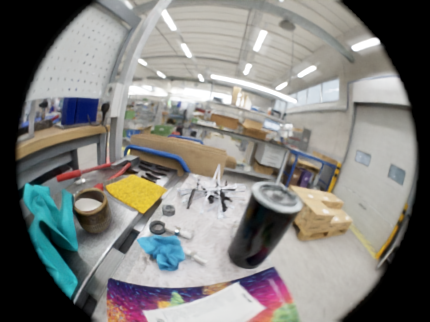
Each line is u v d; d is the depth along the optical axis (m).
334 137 2.771
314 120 3.876
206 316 0.081
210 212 0.332
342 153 2.391
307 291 0.479
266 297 0.115
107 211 0.177
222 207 0.344
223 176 2.669
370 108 1.225
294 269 0.761
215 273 0.164
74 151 0.326
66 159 0.283
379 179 0.980
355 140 1.850
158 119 7.465
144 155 0.603
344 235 1.121
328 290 0.384
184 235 0.225
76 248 0.086
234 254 0.186
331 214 1.063
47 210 0.052
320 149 3.426
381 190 0.858
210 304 0.103
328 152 3.007
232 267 0.181
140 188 0.341
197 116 7.461
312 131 3.980
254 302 0.108
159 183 0.410
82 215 0.123
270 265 0.189
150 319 0.052
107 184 0.277
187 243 0.218
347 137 2.214
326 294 0.351
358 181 1.587
